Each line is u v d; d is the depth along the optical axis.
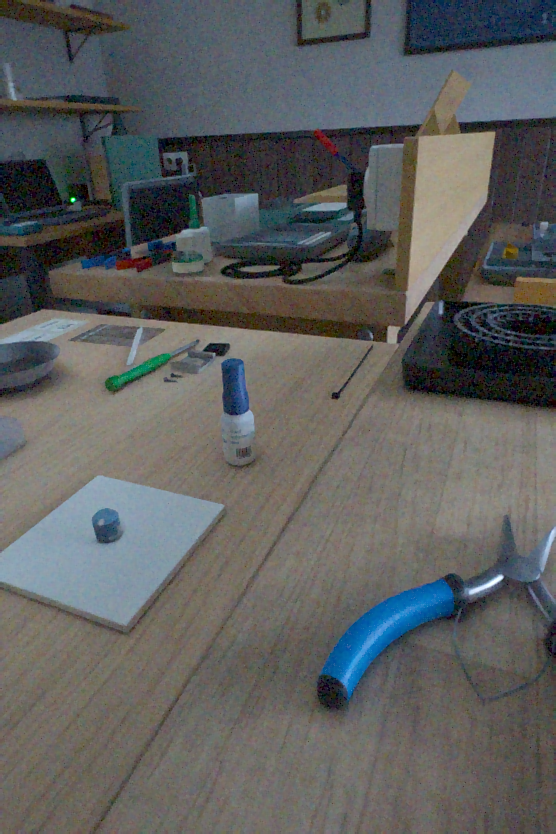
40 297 1.990
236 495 0.350
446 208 0.797
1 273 2.434
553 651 0.168
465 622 0.191
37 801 0.190
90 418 0.459
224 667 0.178
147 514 0.326
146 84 2.856
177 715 0.164
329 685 0.158
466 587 0.188
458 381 0.348
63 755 0.204
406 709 0.163
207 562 0.295
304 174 2.732
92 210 2.614
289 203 1.417
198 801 0.142
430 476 0.273
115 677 0.233
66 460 0.398
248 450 0.376
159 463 0.389
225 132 2.802
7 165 2.196
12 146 2.471
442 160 0.689
